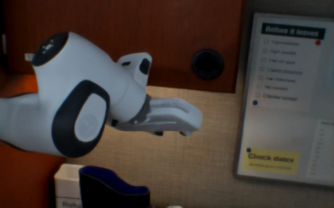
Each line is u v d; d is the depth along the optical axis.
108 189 0.896
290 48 1.040
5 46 0.815
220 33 0.745
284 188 1.192
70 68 0.544
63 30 0.785
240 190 1.214
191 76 0.781
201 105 1.140
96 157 1.245
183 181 1.231
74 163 1.263
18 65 0.824
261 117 1.115
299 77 1.062
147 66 0.678
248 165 1.169
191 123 0.659
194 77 0.781
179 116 0.643
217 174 1.207
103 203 0.918
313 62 1.044
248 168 1.172
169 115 0.645
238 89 1.109
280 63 1.057
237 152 1.157
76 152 0.548
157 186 1.250
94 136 0.558
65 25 0.781
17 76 0.893
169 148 1.200
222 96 1.122
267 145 1.140
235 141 1.163
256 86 1.086
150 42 0.769
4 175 0.879
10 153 0.896
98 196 0.916
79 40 0.561
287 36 1.031
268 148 1.143
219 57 0.757
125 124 0.749
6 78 0.847
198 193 1.238
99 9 0.761
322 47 1.029
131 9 0.753
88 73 0.563
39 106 0.547
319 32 1.017
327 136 1.106
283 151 1.139
